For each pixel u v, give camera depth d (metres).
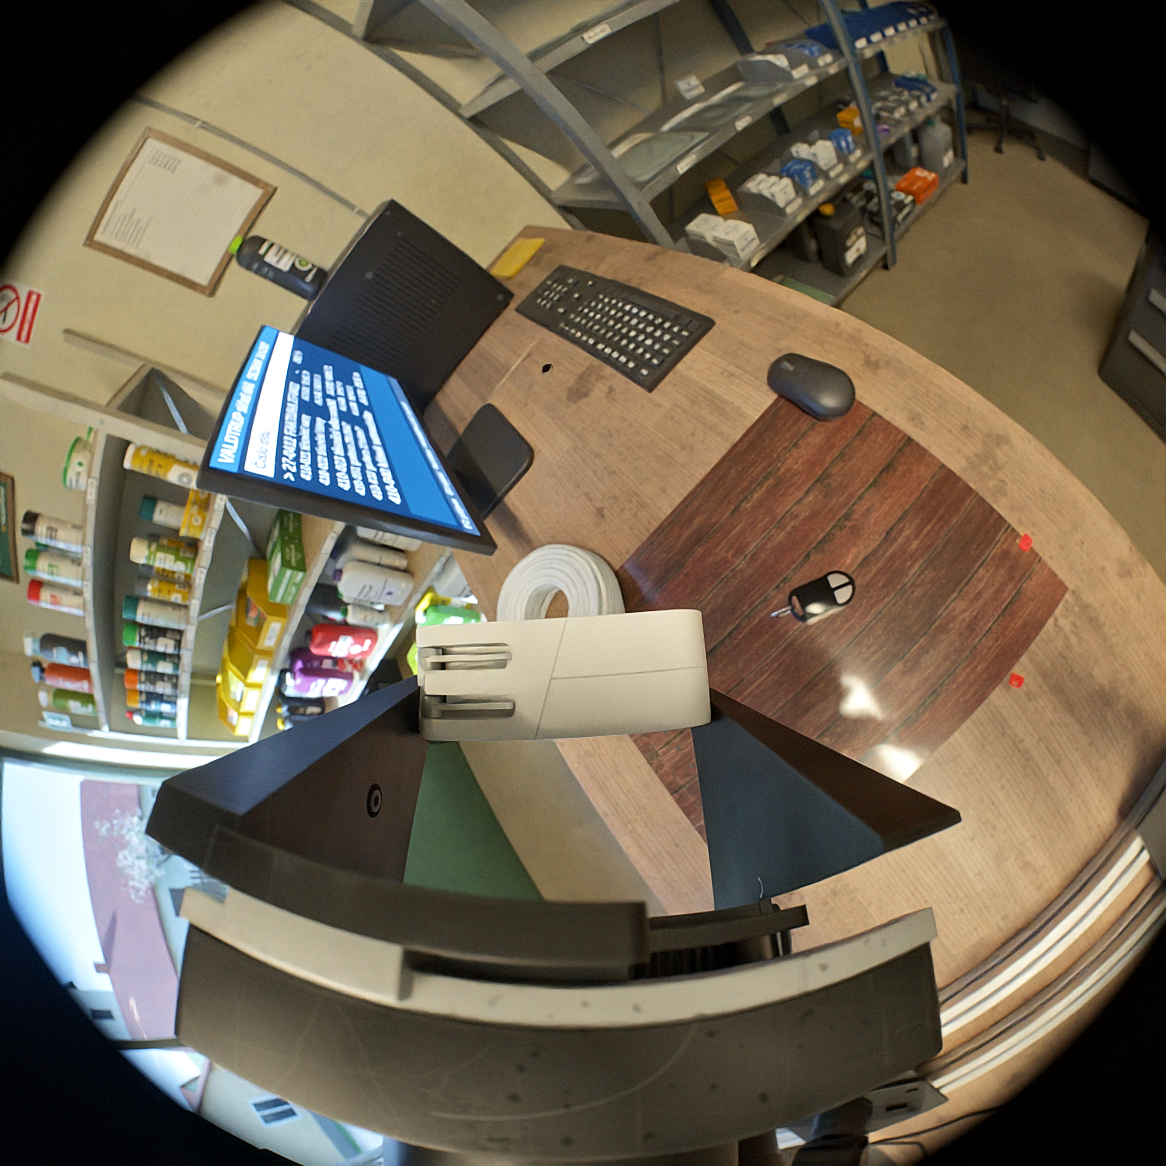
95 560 0.501
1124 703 0.156
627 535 0.507
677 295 0.536
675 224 1.026
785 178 0.728
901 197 0.904
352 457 0.393
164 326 0.513
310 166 0.478
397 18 0.250
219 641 1.200
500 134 0.636
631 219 0.993
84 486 0.406
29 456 0.359
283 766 0.053
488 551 0.466
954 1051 0.121
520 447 0.629
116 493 0.582
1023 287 0.764
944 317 0.989
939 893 0.229
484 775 1.782
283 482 0.284
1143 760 0.123
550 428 0.621
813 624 0.368
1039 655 0.230
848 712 0.332
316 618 1.447
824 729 0.341
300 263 0.498
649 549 0.485
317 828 0.054
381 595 1.146
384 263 0.573
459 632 0.112
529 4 0.322
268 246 0.435
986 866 0.209
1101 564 0.195
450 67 0.427
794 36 0.460
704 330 0.485
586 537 0.541
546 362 0.664
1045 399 0.757
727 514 0.439
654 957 0.057
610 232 1.003
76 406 0.304
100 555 0.540
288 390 0.396
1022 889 0.174
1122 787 0.133
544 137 0.686
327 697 1.472
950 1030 0.130
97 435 0.372
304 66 0.256
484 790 1.767
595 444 0.564
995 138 0.640
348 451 0.396
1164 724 0.112
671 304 0.523
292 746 0.061
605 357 0.560
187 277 0.475
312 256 0.653
